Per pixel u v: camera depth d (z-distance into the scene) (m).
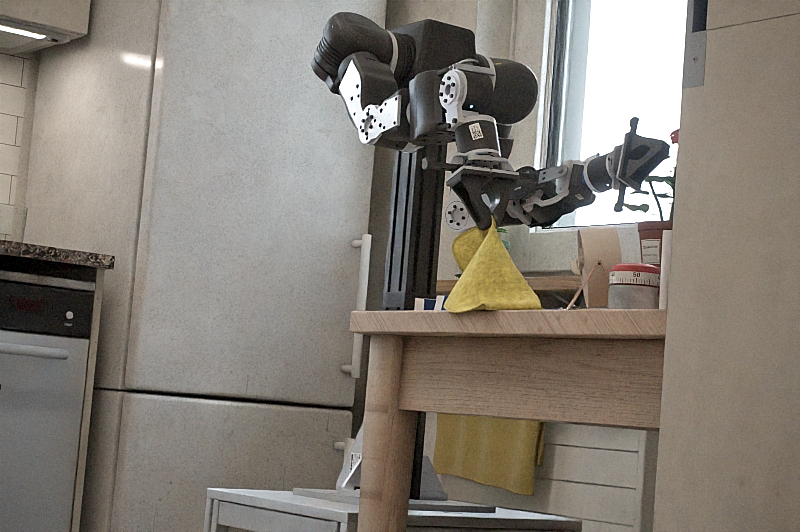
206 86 3.495
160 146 3.420
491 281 1.986
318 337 3.672
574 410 1.850
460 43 2.503
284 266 3.616
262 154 3.585
